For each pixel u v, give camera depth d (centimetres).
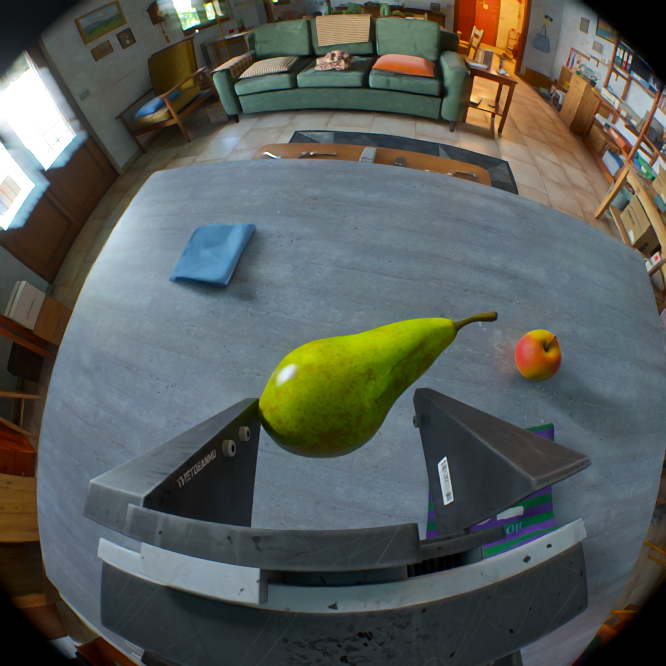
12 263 107.5
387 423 29.8
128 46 108.6
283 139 176.1
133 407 33.0
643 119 60.2
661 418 22.0
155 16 100.6
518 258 35.2
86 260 160.5
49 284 151.3
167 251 42.1
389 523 25.7
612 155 127.2
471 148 158.4
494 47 348.9
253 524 26.8
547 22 107.7
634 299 30.4
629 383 26.0
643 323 28.6
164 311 37.8
